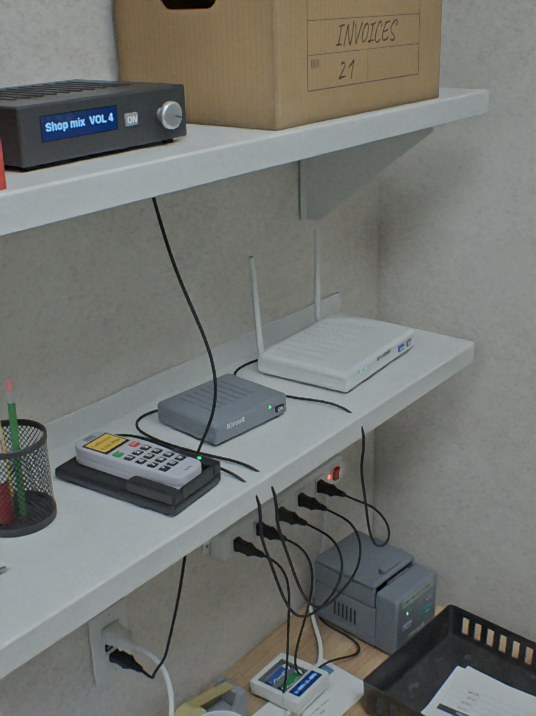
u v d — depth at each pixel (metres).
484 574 1.724
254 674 1.523
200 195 1.247
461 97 1.221
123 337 1.189
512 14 1.366
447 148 1.501
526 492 1.610
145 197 0.804
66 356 1.119
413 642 1.507
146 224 1.179
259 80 0.943
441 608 1.672
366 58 1.053
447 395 1.652
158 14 1.000
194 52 0.985
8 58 0.965
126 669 1.338
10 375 1.058
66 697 1.249
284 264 1.432
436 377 1.342
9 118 0.748
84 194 0.750
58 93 0.831
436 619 1.552
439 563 1.784
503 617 1.727
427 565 1.805
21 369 1.069
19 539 0.939
